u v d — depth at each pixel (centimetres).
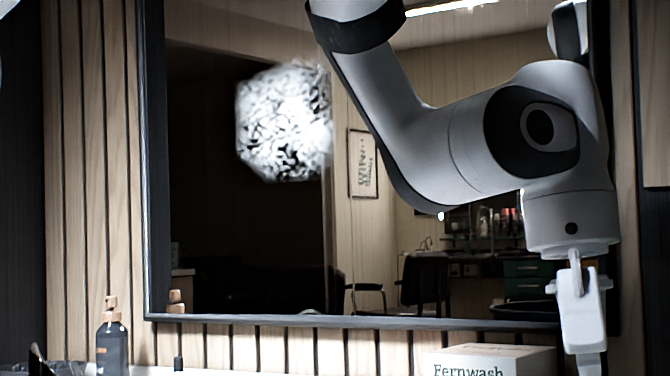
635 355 112.0
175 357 140.4
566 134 91.6
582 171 94.6
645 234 112.2
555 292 96.6
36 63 169.4
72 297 164.2
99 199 161.0
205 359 148.6
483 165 90.1
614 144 113.7
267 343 141.3
